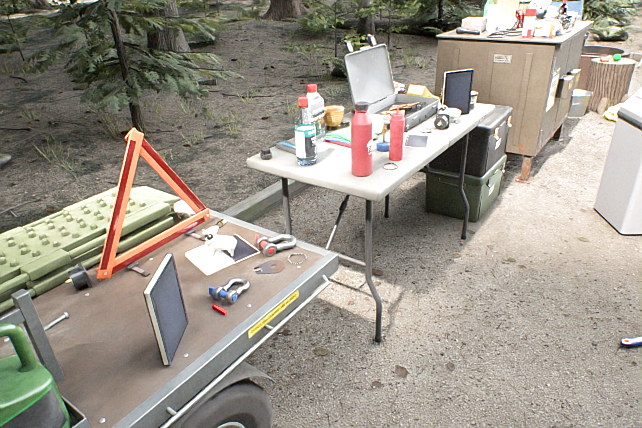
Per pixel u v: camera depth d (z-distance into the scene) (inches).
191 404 39.37
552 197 121.08
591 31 320.31
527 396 66.68
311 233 109.57
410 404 66.22
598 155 145.28
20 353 33.40
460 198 110.20
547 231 106.38
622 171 102.09
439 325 80.33
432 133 79.28
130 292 51.44
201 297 50.18
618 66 175.67
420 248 101.98
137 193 66.90
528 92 119.78
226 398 46.50
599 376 69.35
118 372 41.19
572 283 89.21
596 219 110.34
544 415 63.82
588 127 168.77
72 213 61.72
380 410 65.52
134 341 44.58
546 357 73.02
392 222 112.75
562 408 64.69
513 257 97.68
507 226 108.98
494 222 110.90
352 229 110.50
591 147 151.51
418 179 134.40
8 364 34.56
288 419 64.79
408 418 64.21
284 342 77.89
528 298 85.78
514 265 95.13
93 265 56.51
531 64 116.70
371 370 72.02
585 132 164.47
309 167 67.97
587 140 157.33
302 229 111.10
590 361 71.97
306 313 84.41
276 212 119.62
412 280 91.95
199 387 41.75
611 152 106.22
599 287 87.83
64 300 50.62
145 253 56.85
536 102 119.64
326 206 121.54
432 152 71.90
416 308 84.49
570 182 128.81
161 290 39.95
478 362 72.64
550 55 113.45
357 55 84.17
